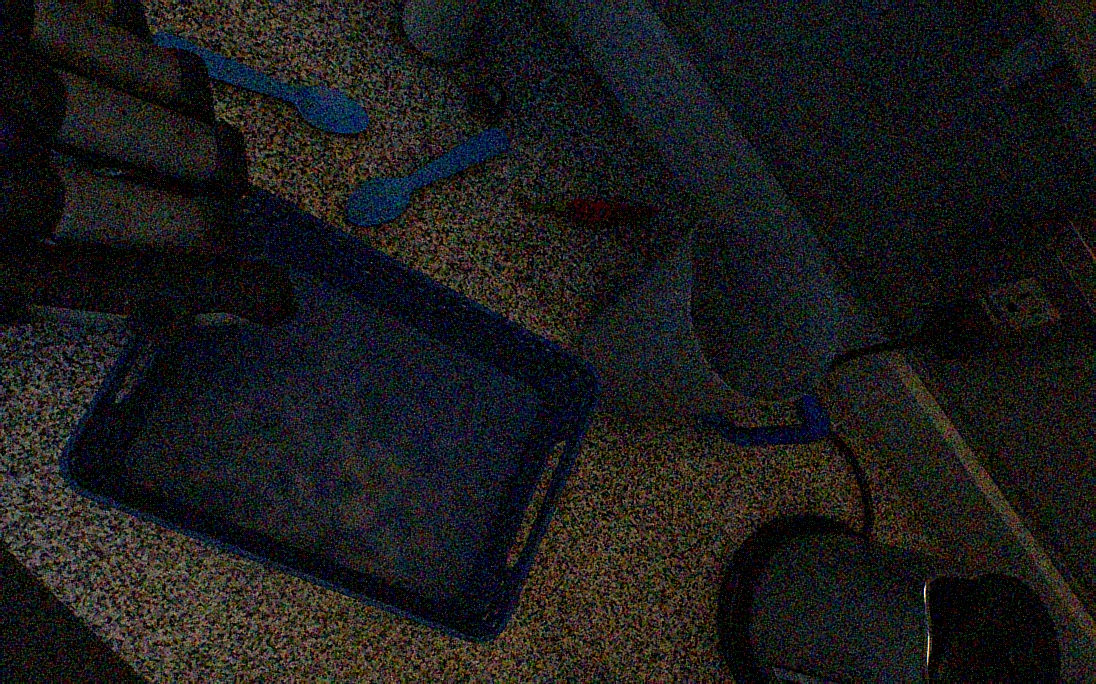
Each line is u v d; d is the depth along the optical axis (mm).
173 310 316
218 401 531
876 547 603
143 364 521
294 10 584
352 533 556
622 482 650
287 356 551
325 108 582
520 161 643
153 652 506
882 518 754
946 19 453
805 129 583
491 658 592
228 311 321
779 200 632
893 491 763
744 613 652
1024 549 703
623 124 686
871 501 742
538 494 620
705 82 616
